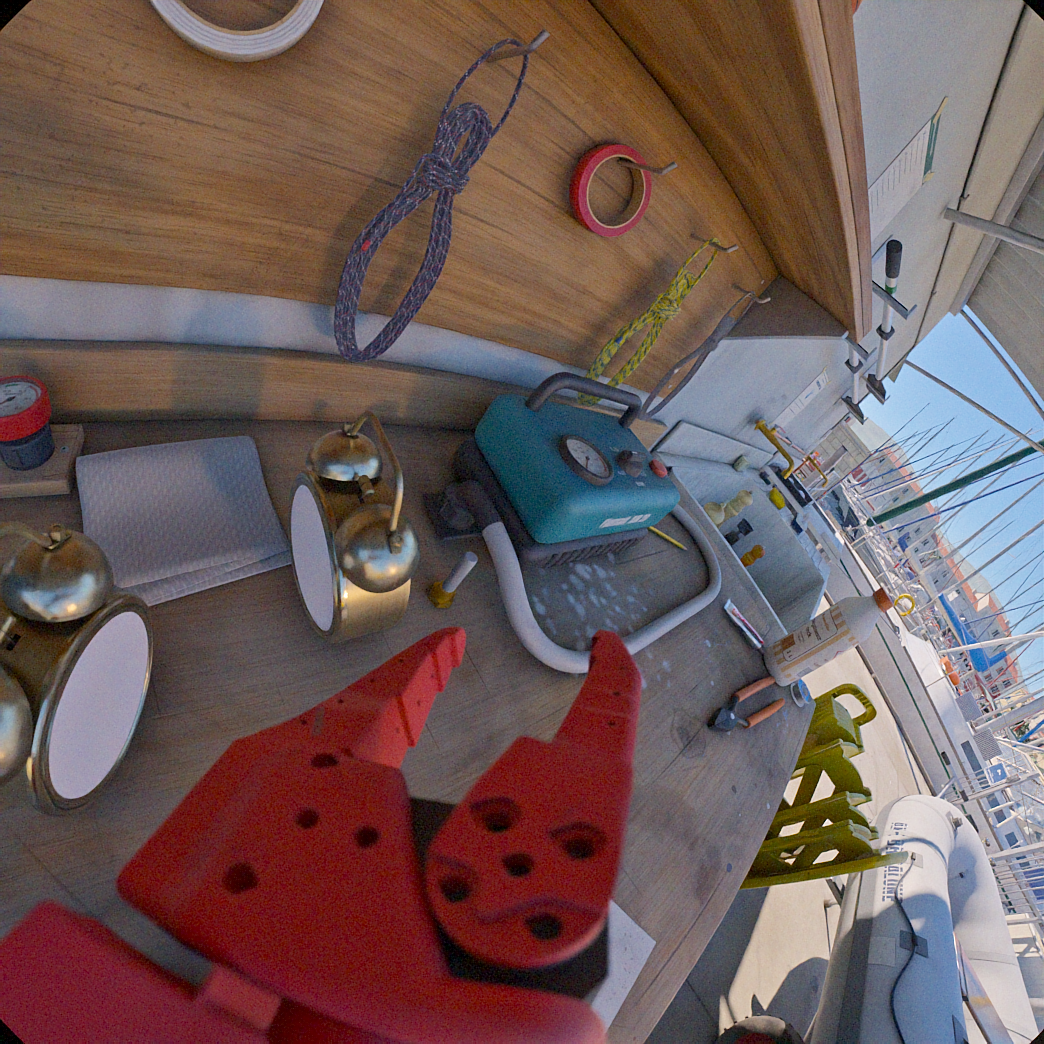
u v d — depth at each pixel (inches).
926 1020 12.98
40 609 3.22
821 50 4.03
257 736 2.26
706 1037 25.76
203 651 8.41
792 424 57.30
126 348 8.52
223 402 12.47
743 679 21.54
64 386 7.66
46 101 3.00
